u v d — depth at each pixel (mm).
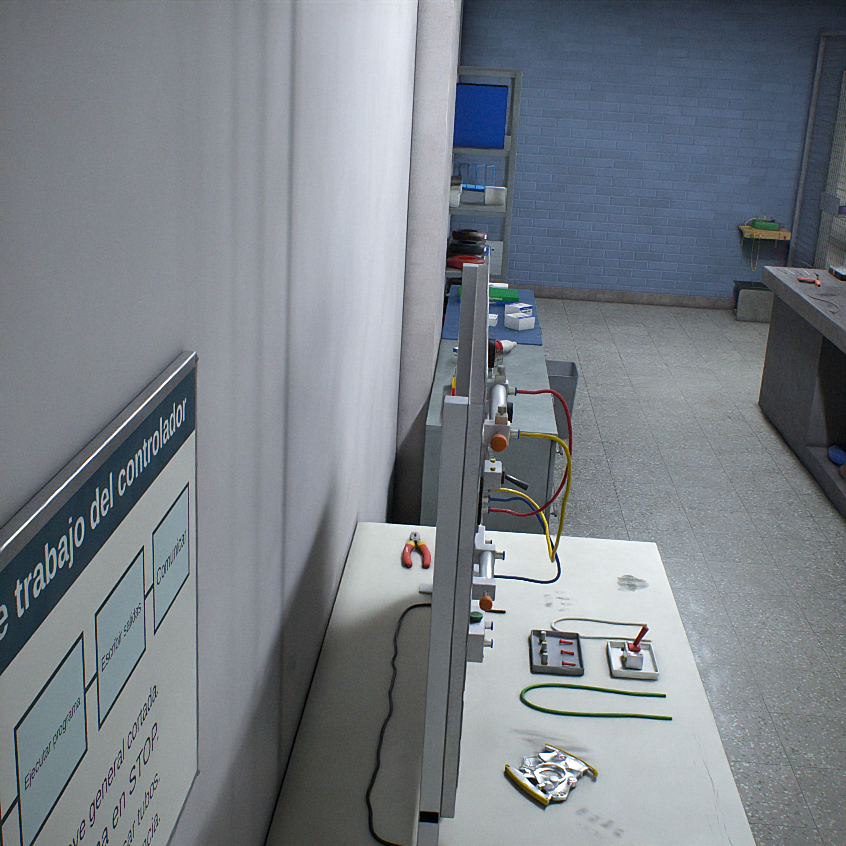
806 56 9429
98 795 850
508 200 6276
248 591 1484
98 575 815
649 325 9305
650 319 9523
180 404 1013
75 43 736
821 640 4325
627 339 8799
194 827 1255
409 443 4406
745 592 4684
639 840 1812
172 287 1012
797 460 6299
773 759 3564
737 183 9754
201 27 1050
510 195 6268
